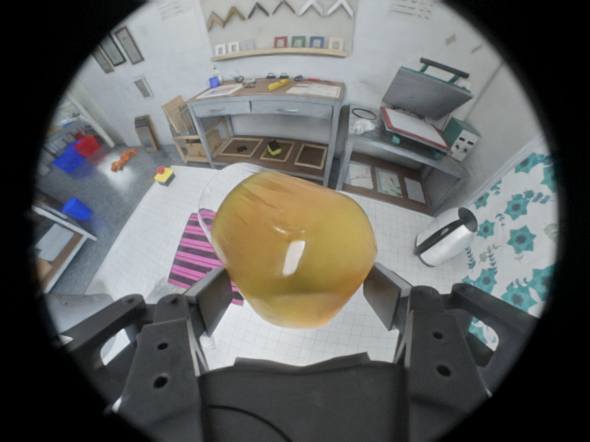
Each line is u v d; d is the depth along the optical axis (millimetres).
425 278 419
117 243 483
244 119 1663
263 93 905
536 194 191
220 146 1878
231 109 1053
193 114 1119
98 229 1354
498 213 283
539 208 184
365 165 1535
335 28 746
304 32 812
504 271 239
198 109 1076
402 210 553
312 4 635
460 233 301
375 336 347
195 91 1389
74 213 1276
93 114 1896
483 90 694
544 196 176
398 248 478
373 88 1065
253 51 936
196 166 1821
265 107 1004
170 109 1306
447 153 875
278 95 907
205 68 1155
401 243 486
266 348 342
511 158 240
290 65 1075
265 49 915
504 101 558
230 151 1658
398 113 990
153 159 2026
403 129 841
